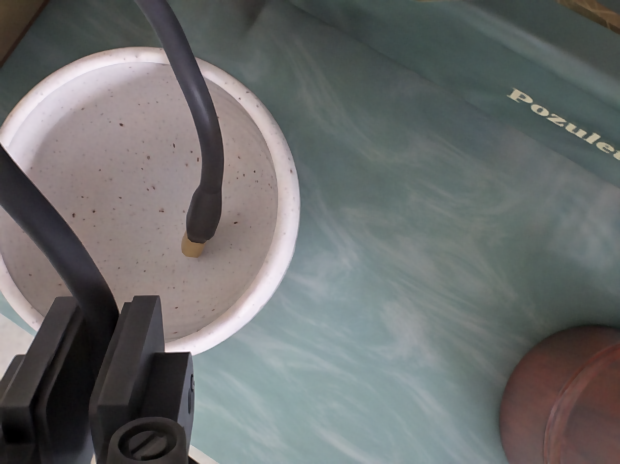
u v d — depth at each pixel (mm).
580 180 262
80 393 142
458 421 255
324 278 262
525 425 224
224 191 256
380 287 261
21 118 201
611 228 260
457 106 266
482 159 264
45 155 224
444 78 251
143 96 231
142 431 118
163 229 258
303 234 264
